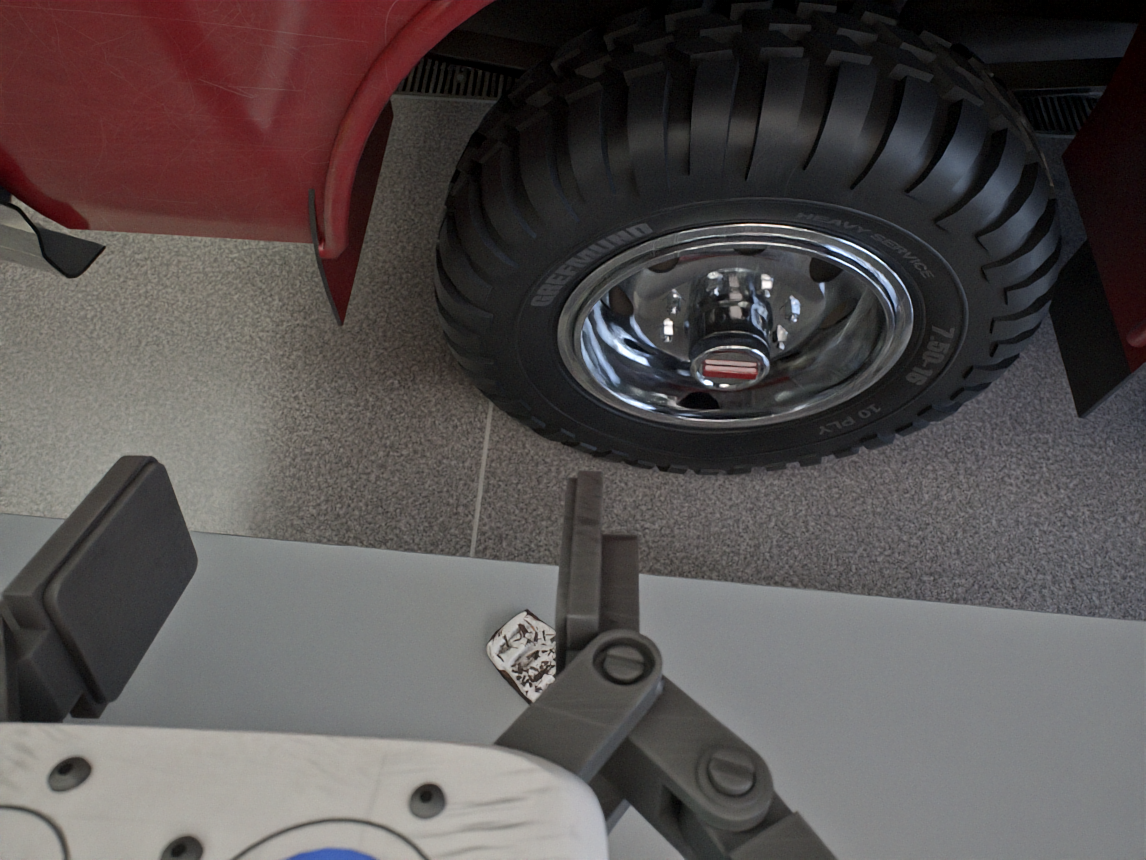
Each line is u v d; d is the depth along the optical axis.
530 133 0.823
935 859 0.495
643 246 0.903
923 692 0.543
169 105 0.708
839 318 1.194
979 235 0.830
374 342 1.521
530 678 0.517
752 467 1.344
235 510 1.351
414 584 0.569
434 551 1.327
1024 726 0.535
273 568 0.572
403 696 0.533
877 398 1.148
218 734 0.102
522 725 0.111
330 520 1.348
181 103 0.705
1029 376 1.526
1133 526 1.383
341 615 0.557
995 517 1.384
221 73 0.673
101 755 0.098
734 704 0.536
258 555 0.576
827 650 0.555
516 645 0.526
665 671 0.545
